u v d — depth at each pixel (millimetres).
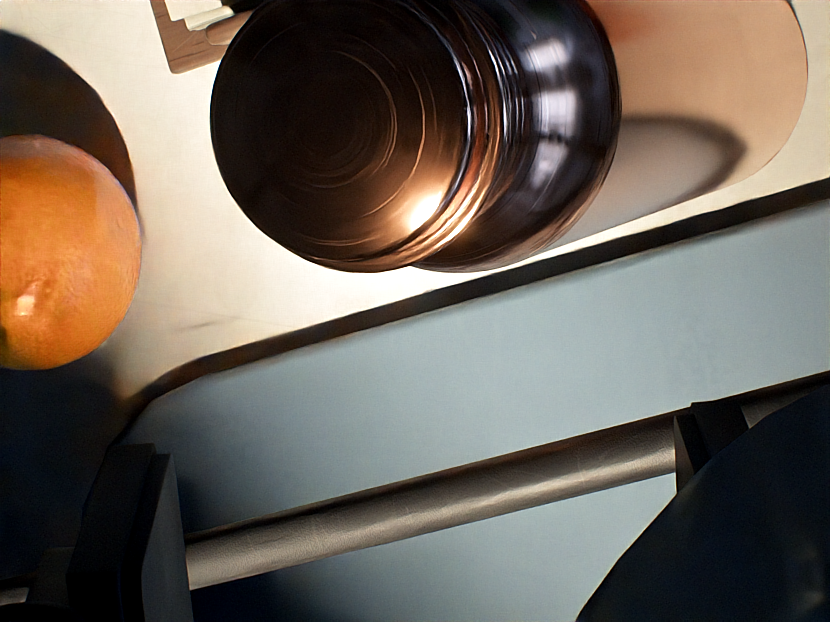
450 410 751
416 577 762
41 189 732
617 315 728
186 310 791
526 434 743
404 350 753
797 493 72
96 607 232
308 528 498
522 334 740
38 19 796
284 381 769
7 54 802
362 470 764
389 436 759
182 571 268
